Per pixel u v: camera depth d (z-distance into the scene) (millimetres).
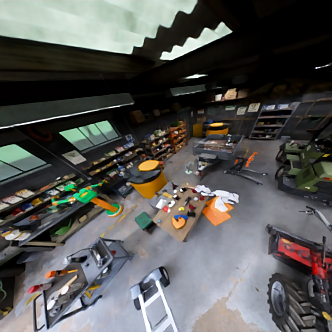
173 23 786
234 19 630
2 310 1532
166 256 1833
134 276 1687
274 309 1152
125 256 1665
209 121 5385
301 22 637
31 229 1949
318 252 1399
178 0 598
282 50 2395
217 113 5231
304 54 1793
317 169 1895
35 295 1693
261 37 745
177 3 611
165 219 1724
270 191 2550
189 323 1261
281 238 1599
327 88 566
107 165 2817
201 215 2337
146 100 3245
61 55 816
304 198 2274
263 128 4669
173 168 4063
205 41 1156
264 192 2554
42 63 765
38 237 2225
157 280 1450
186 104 4932
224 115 5134
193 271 1623
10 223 1973
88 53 922
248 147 4446
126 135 3144
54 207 2127
